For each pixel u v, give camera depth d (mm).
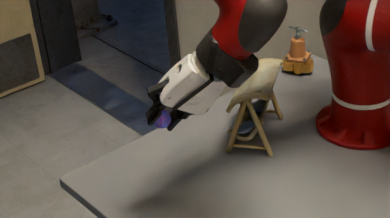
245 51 1342
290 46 2025
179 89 1412
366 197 1606
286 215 1577
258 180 1682
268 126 1858
